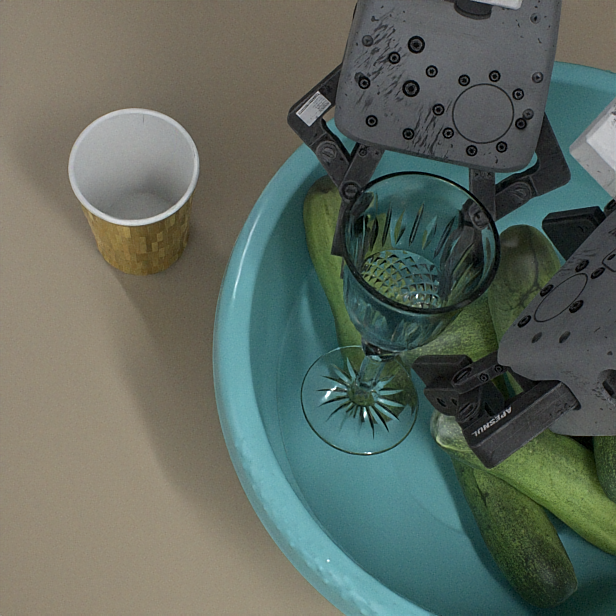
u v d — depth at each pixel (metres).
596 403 0.569
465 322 0.878
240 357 0.798
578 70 0.878
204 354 0.950
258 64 1.034
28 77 1.020
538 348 0.579
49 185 0.989
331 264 0.845
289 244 0.855
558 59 1.049
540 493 0.863
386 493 0.920
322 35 1.046
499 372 0.612
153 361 0.947
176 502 0.913
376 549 0.899
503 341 0.606
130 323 0.955
